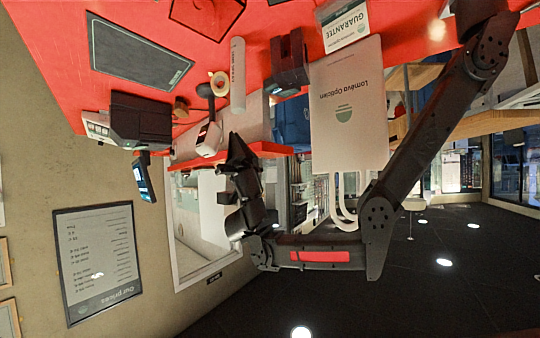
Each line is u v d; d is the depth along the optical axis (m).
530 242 2.216
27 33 0.204
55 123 0.819
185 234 3.758
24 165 0.709
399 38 0.311
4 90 0.642
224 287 2.007
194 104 0.595
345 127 0.366
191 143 0.872
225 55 0.362
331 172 0.395
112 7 0.205
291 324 1.609
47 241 0.781
